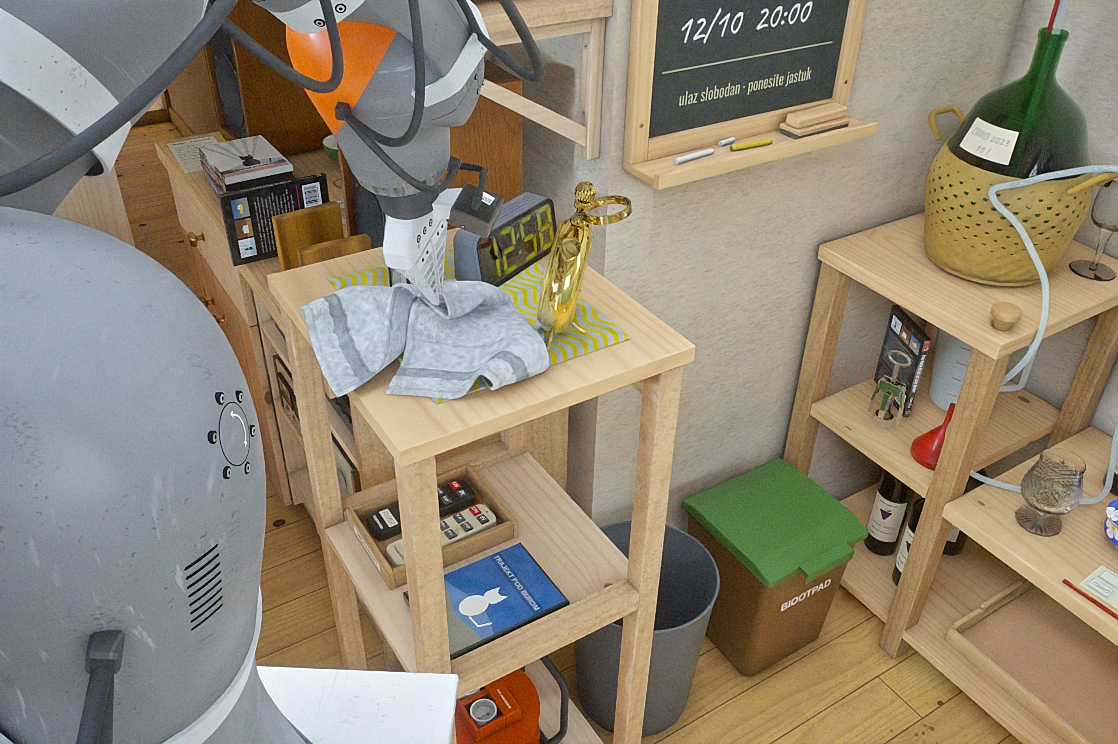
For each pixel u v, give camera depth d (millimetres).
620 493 1884
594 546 1421
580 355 1085
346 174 1561
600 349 1098
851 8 1538
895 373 1860
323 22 681
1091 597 1544
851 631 2058
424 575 1063
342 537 1425
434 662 1152
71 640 340
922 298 1652
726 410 1939
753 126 1547
